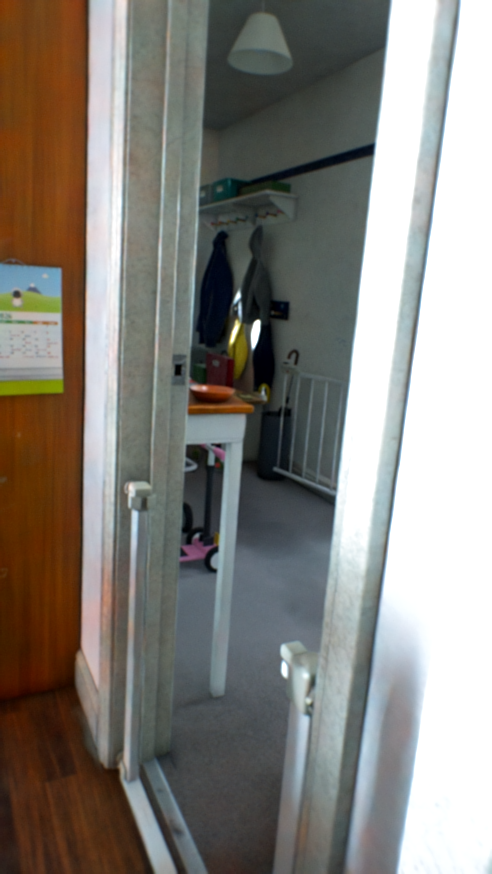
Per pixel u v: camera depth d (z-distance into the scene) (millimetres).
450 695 337
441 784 346
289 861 723
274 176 4022
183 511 2905
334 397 3522
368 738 544
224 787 1435
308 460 3799
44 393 1534
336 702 554
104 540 1359
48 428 1559
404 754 501
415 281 462
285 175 3898
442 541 454
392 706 513
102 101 1310
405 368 477
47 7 1343
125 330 1229
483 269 411
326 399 3596
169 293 1240
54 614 1686
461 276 428
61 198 1446
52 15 1351
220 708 1709
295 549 2840
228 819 1348
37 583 1643
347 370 3399
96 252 1410
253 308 4191
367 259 500
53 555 1645
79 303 1521
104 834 1288
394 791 515
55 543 1639
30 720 1606
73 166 1442
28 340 1479
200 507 3302
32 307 1472
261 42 2440
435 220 449
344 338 3414
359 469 511
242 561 2668
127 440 1286
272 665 1928
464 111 421
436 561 460
